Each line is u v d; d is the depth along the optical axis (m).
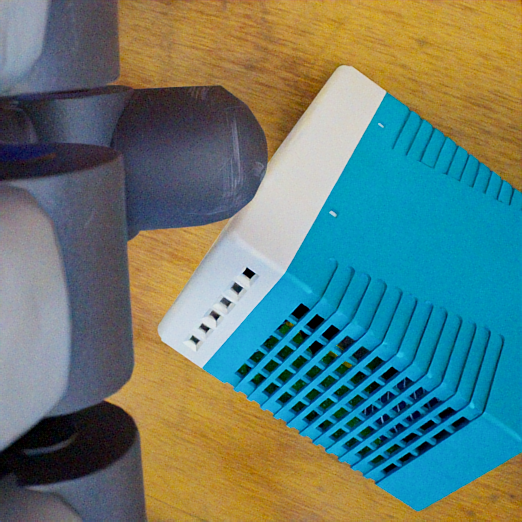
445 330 0.222
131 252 0.369
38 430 0.093
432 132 0.269
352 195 0.235
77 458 0.088
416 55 0.258
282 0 0.264
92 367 0.083
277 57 0.278
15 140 0.132
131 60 0.303
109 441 0.092
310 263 0.214
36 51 0.069
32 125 0.136
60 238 0.078
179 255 0.358
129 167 0.141
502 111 0.258
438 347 0.218
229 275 0.217
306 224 0.221
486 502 0.385
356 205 0.233
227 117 0.147
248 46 0.280
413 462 0.236
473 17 0.242
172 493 0.493
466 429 0.219
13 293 0.068
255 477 0.446
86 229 0.079
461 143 0.272
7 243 0.068
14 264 0.068
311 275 0.212
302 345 0.223
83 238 0.079
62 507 0.082
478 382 0.218
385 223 0.235
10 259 0.068
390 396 0.247
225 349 0.236
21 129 0.134
